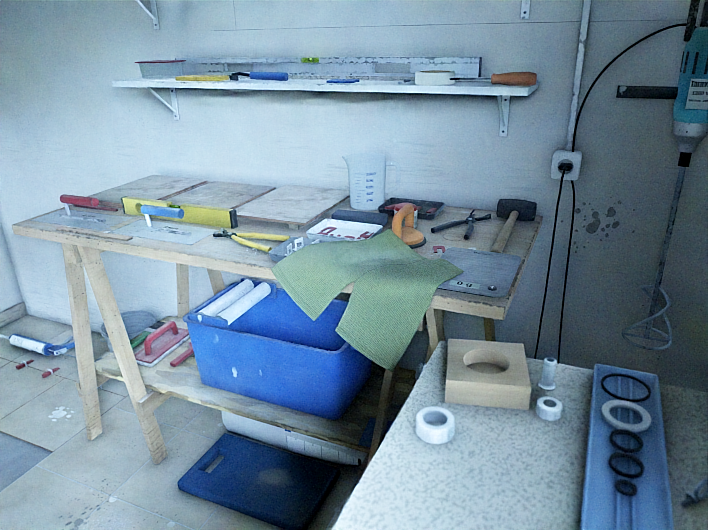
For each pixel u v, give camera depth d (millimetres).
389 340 1173
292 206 1590
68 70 2083
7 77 2231
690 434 744
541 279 1635
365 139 1697
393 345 1174
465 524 619
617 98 1379
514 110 1490
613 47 1342
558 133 1466
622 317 1579
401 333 1154
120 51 1951
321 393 1556
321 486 1658
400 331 1153
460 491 663
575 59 1385
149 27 1864
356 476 1740
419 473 692
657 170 1403
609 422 754
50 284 2631
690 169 1372
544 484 670
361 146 1711
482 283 1110
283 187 1786
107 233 1481
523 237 1397
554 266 1605
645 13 1290
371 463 710
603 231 1513
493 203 1609
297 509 1580
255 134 1852
